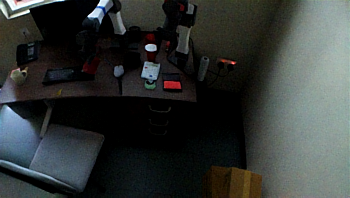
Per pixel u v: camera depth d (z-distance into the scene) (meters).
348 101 0.322
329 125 0.481
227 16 0.849
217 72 1.429
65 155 1.414
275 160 1.010
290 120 0.807
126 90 1.118
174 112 1.203
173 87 1.049
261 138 1.197
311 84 0.549
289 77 0.730
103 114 1.939
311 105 0.590
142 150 1.790
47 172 1.411
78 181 1.357
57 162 1.409
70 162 1.391
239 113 1.598
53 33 1.151
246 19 0.800
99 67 1.195
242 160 1.558
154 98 1.080
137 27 1.186
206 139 1.691
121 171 1.792
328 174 0.519
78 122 1.976
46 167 1.420
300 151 0.737
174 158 1.720
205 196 1.502
